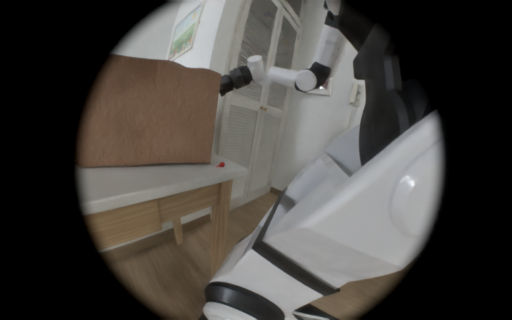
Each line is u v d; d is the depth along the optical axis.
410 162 0.054
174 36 1.085
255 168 1.441
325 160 0.158
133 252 0.648
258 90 1.113
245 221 1.248
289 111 1.620
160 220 0.270
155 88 0.261
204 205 0.386
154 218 0.257
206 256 0.816
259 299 0.148
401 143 0.058
